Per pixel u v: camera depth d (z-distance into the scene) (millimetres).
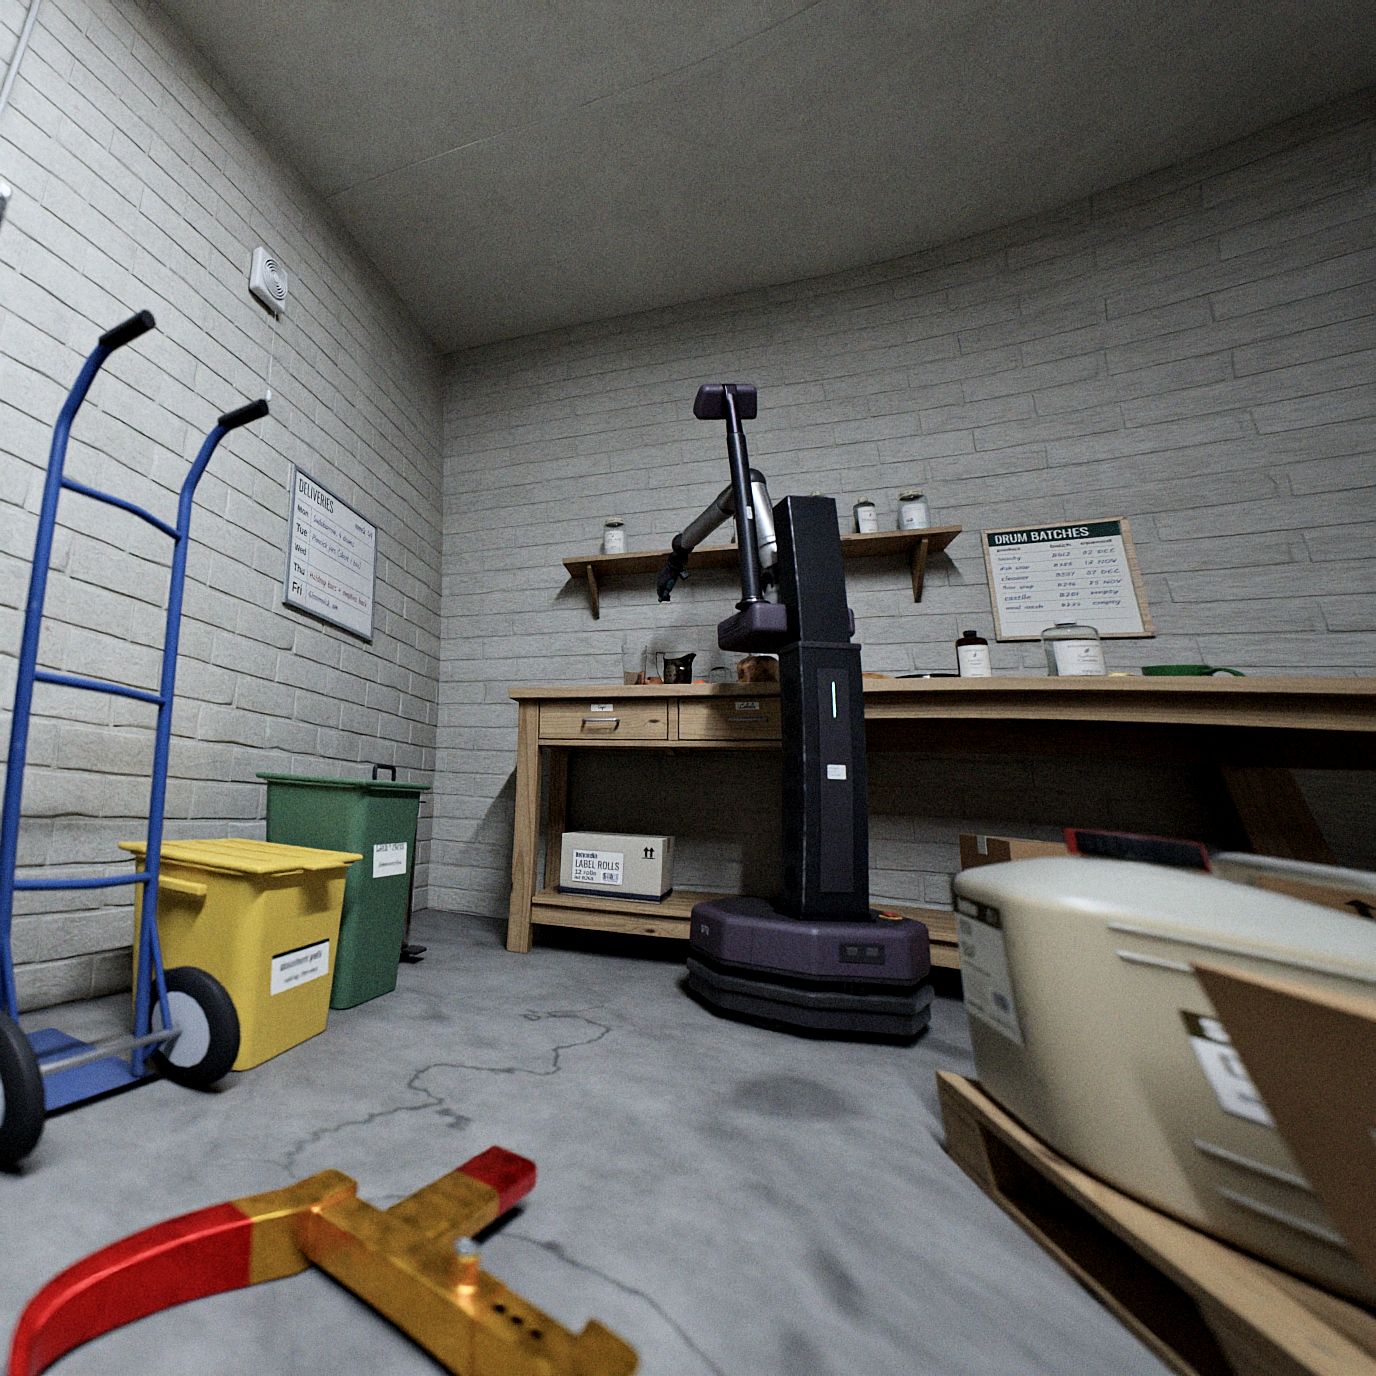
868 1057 1183
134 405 1654
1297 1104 543
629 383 2891
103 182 1576
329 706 2353
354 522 2536
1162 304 1925
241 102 2081
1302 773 1656
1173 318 1909
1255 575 1739
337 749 2385
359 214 2585
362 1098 1064
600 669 2772
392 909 1698
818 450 2391
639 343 2889
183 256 1818
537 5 1652
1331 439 1746
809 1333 565
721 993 1441
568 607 2897
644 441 2816
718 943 1479
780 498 2455
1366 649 1659
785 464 2458
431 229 2620
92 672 1521
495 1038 1367
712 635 2534
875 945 1260
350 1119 985
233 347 1992
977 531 2043
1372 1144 520
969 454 2089
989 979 780
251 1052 1160
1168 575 1801
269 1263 597
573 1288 595
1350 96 1894
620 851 2171
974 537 2043
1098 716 1463
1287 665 1693
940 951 1538
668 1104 1013
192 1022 1064
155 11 1730
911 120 1837
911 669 2097
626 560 2611
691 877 2412
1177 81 1802
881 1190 775
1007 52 1695
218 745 1872
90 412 1539
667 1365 517
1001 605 1965
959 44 1671
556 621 2917
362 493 2623
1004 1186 782
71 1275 509
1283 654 1698
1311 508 1731
